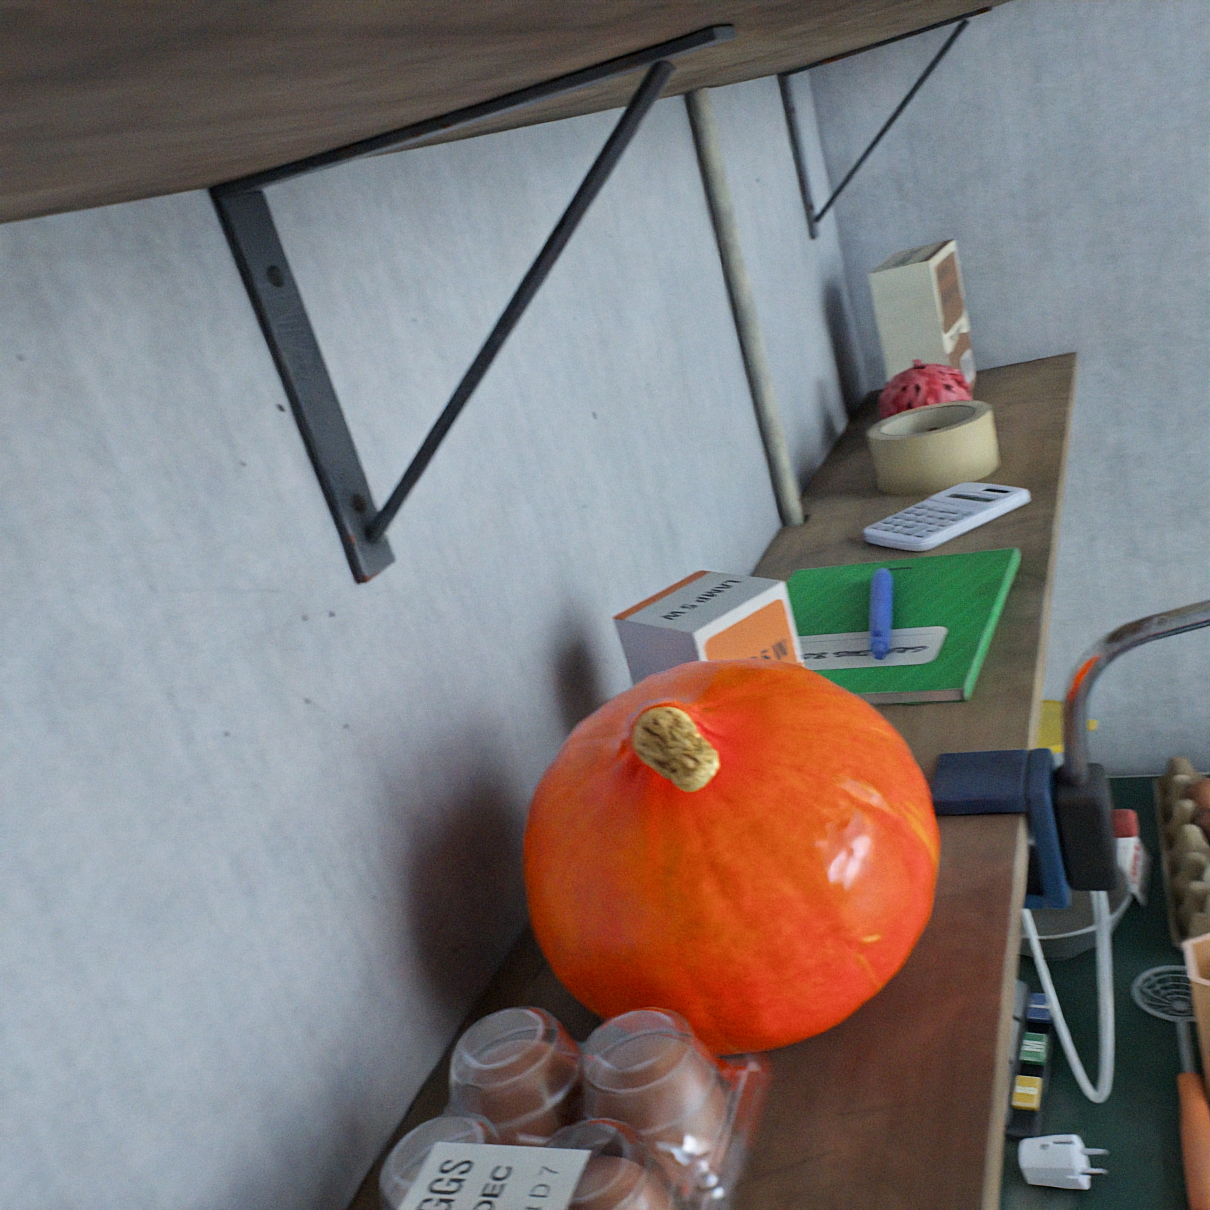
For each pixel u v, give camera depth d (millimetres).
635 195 821
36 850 350
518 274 655
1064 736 560
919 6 672
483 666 578
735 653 588
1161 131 1222
